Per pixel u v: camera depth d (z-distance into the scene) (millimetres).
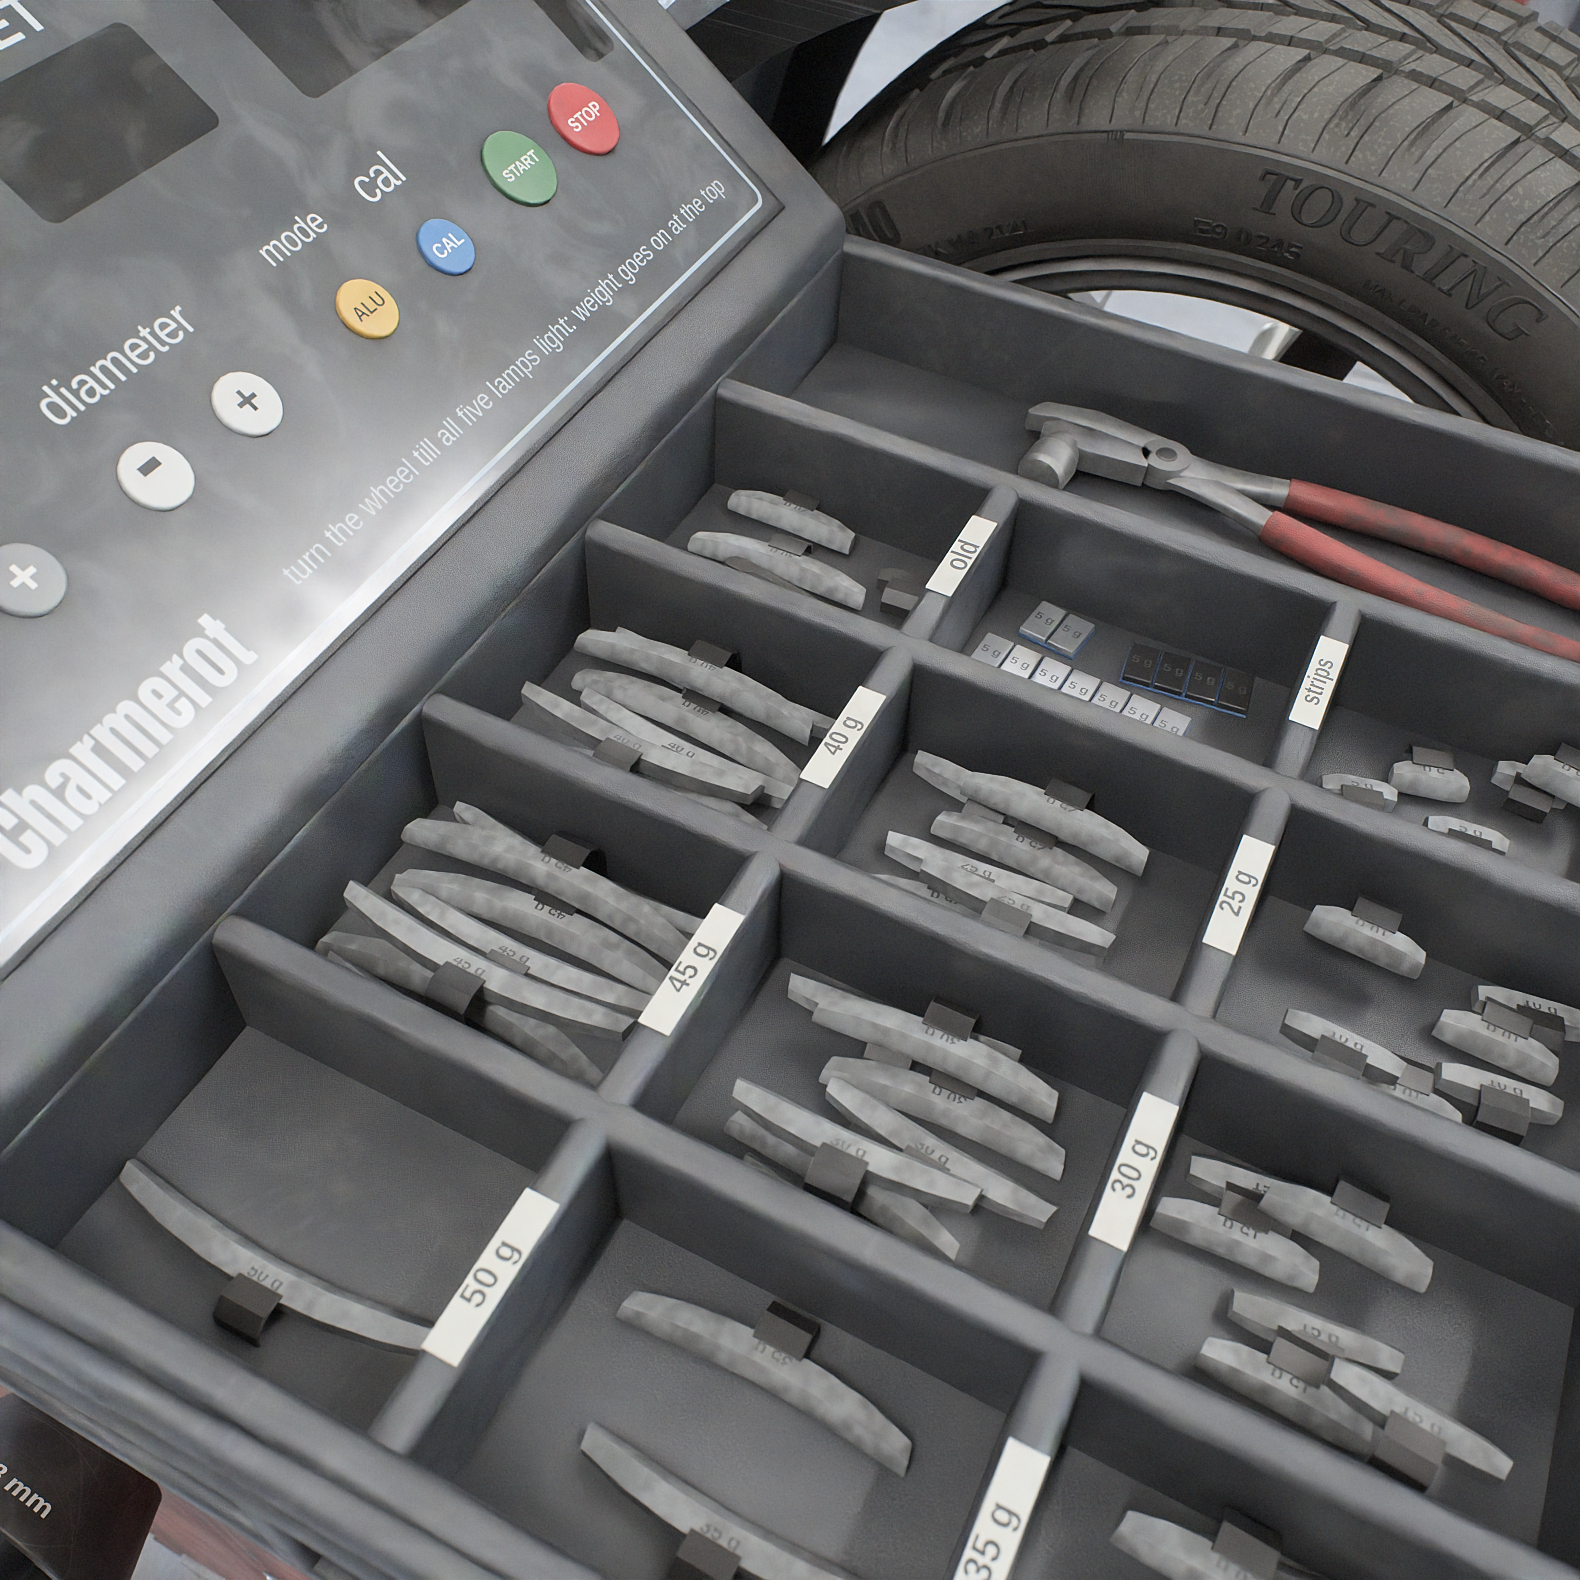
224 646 428
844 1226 367
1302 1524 348
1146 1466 366
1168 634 567
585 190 561
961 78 708
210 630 427
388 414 482
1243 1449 339
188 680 419
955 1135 435
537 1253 364
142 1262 402
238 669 428
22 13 450
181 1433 335
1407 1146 394
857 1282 370
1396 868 462
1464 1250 414
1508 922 456
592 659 554
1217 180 646
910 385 672
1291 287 677
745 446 601
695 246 586
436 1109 423
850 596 571
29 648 397
